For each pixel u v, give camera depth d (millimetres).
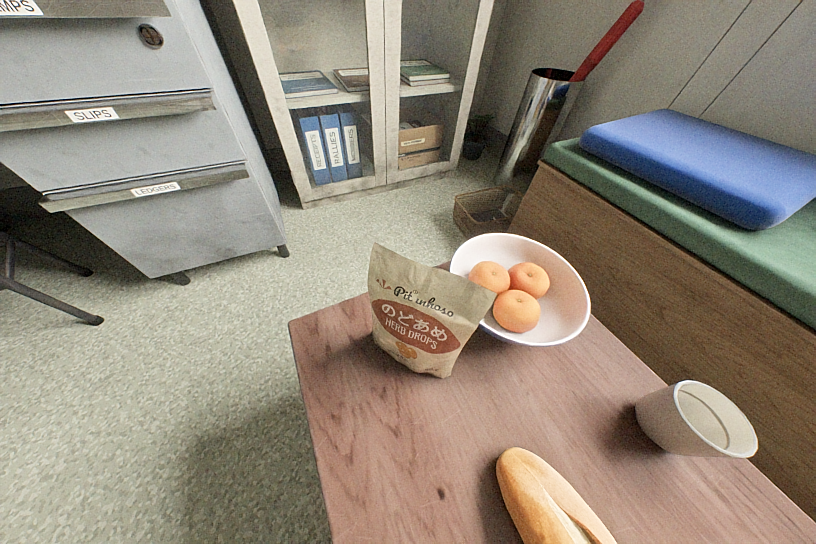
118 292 810
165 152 530
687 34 724
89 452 547
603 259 665
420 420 302
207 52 533
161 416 594
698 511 258
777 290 409
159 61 437
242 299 808
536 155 1093
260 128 1147
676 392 263
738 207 456
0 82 386
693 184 496
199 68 462
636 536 245
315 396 315
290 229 1031
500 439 292
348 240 1000
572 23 974
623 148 576
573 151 659
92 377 644
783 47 598
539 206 800
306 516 494
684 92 762
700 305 513
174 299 800
